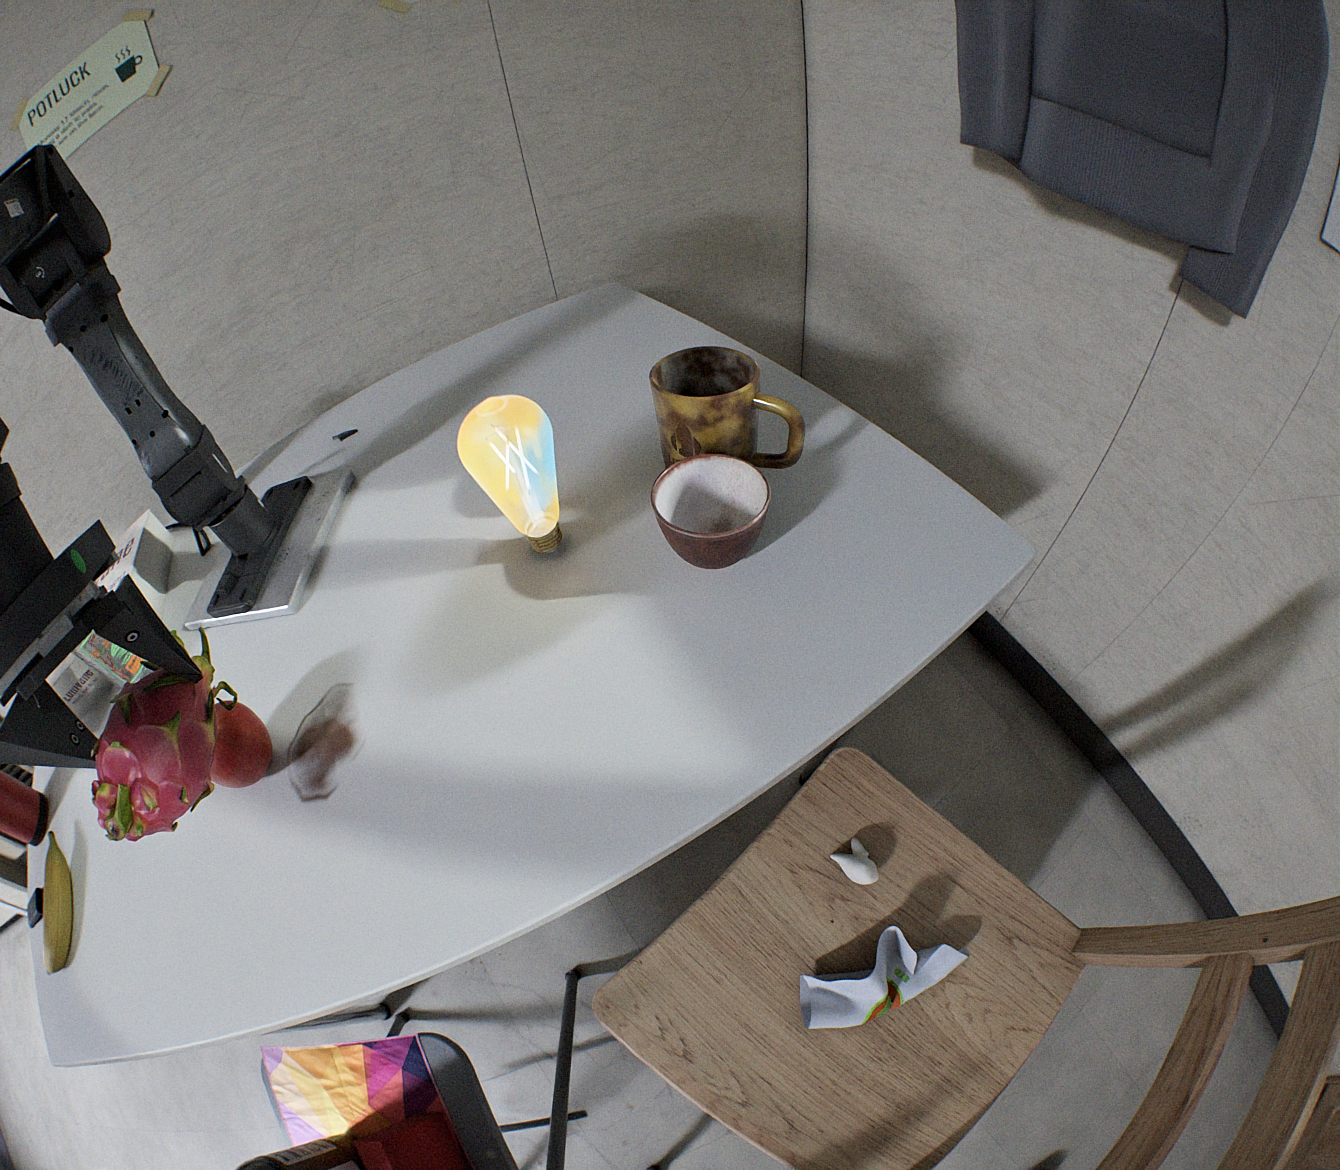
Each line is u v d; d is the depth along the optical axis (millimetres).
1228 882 487
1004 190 485
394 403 584
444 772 287
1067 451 655
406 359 680
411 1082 337
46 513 379
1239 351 302
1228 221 190
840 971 400
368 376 661
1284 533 328
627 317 636
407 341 661
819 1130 292
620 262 758
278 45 229
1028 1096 461
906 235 695
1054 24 191
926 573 336
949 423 868
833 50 511
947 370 802
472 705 314
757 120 646
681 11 435
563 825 263
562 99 497
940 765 926
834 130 650
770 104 627
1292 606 337
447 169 503
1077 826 779
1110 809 777
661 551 374
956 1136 251
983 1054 307
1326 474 236
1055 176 343
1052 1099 436
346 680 335
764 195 778
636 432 465
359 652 349
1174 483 488
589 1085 626
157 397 252
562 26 400
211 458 324
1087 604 742
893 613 320
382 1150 211
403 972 211
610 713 302
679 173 676
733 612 336
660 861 892
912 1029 346
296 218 430
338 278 529
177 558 476
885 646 307
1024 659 956
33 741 95
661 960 430
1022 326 611
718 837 909
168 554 471
